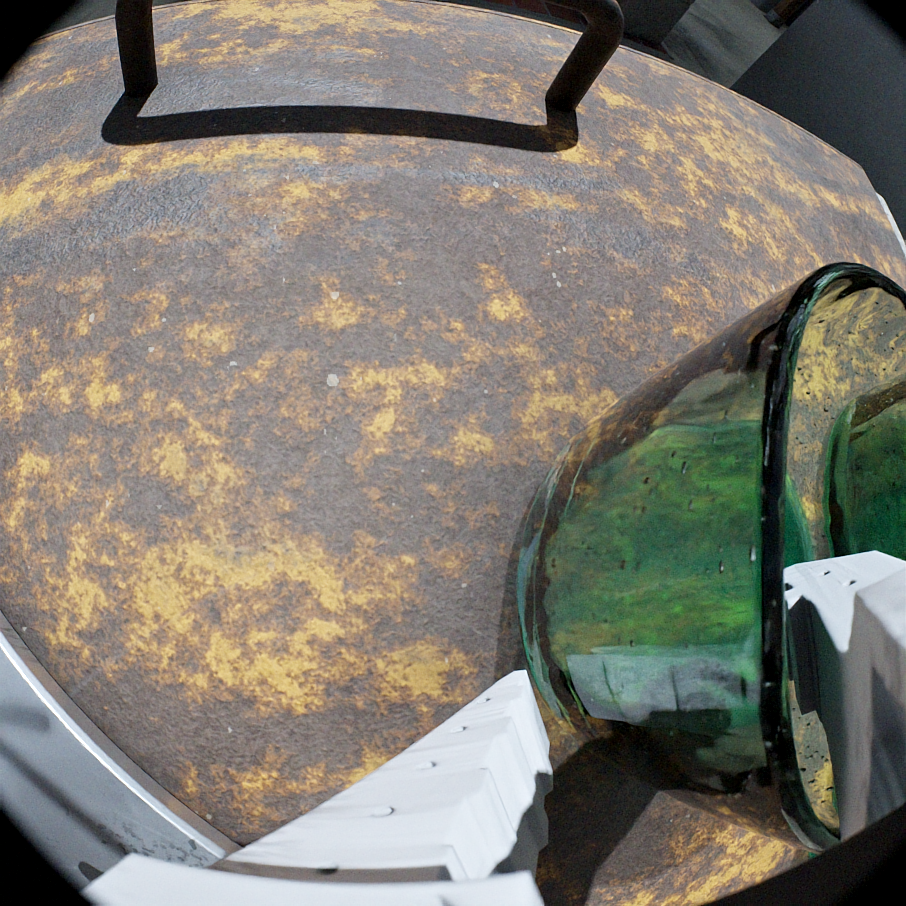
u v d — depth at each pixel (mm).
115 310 85
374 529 92
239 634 80
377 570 90
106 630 73
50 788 53
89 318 83
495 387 105
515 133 125
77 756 58
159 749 70
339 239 103
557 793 89
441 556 94
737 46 1527
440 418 100
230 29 109
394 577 91
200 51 104
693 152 149
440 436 99
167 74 100
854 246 176
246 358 92
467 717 62
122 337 85
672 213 135
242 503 86
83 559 74
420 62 123
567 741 92
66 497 75
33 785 52
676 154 145
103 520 77
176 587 79
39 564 71
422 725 86
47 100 87
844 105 825
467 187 115
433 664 89
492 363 106
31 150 84
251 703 78
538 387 108
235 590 82
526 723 64
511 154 122
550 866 84
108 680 70
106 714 68
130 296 87
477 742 52
